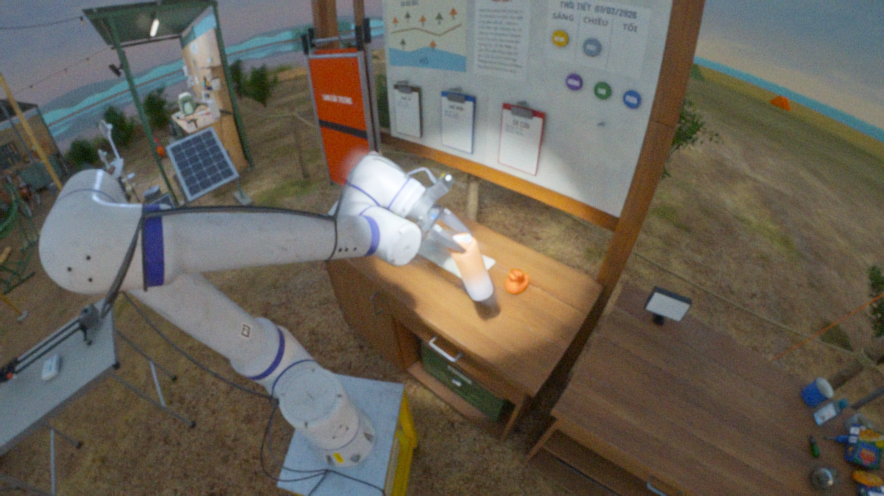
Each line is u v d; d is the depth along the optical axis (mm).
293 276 2330
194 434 1331
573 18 741
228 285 2246
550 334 1003
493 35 939
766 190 3767
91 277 231
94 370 825
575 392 840
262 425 1440
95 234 231
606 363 905
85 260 221
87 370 817
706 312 1962
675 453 653
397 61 1277
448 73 1150
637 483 900
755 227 2874
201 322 504
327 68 1498
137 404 1391
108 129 3731
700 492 553
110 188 318
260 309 2071
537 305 1100
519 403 1009
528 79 957
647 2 580
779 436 602
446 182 751
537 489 1225
